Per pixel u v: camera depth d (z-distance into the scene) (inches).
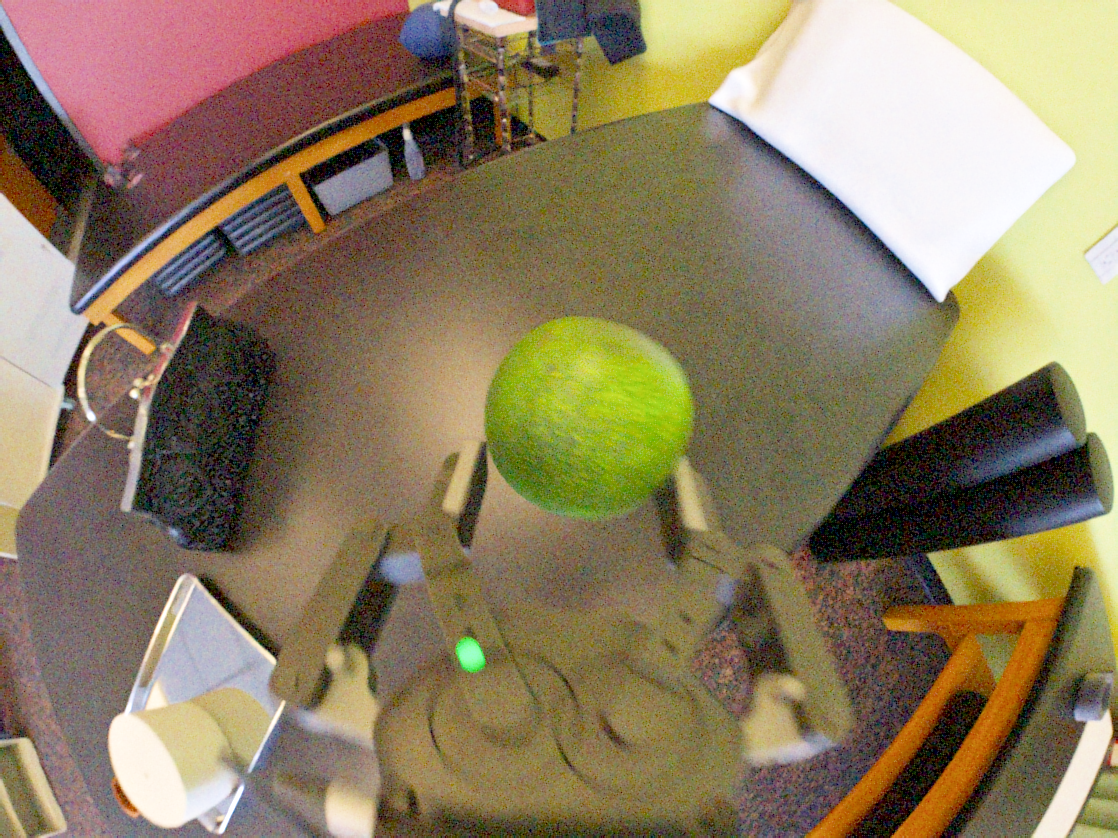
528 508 16.23
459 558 4.08
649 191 23.38
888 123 18.31
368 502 15.94
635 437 4.24
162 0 29.33
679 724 2.78
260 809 10.20
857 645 40.12
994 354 23.90
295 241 59.09
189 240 42.46
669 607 3.52
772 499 16.77
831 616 41.65
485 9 29.87
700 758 2.51
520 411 4.51
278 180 46.25
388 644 13.94
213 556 14.43
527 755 2.55
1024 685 15.24
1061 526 14.36
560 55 47.50
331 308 19.28
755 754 2.66
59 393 41.74
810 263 22.15
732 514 16.47
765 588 3.88
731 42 28.33
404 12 67.87
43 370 37.57
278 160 42.93
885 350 20.21
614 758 2.55
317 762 11.67
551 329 4.74
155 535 14.36
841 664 39.30
